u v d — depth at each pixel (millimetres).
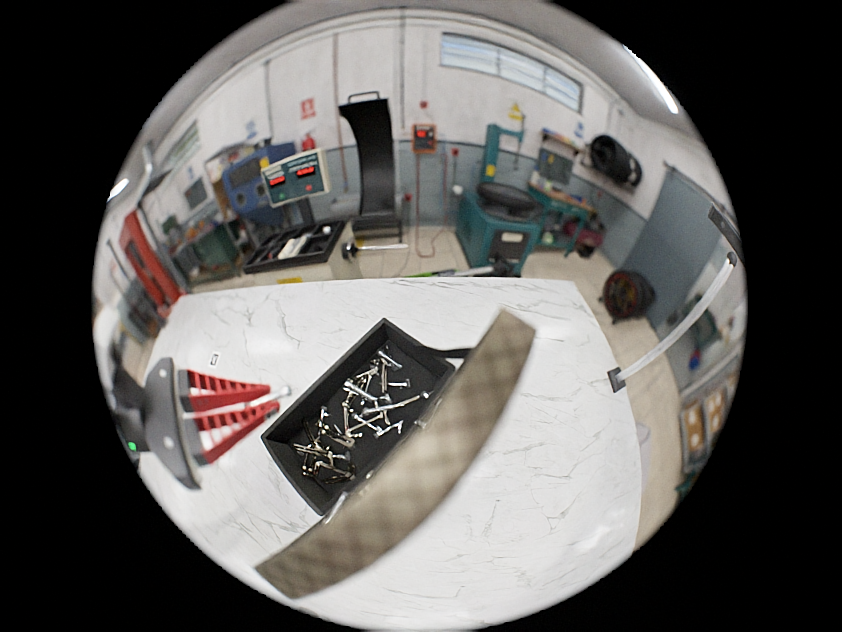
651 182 807
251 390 123
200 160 773
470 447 75
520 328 123
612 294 1580
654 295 1144
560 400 263
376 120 715
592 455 170
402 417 255
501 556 78
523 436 231
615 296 1548
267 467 167
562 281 489
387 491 59
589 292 1755
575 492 131
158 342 242
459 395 94
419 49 626
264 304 414
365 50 571
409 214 2257
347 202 1746
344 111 552
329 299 427
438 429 82
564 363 313
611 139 783
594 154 1227
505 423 250
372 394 278
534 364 318
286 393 137
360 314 399
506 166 1746
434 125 1347
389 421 247
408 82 975
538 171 1723
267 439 165
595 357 312
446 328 378
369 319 391
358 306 414
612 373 265
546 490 154
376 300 426
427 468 68
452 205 2187
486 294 442
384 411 248
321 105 1026
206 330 337
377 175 1088
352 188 1899
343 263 907
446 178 1904
